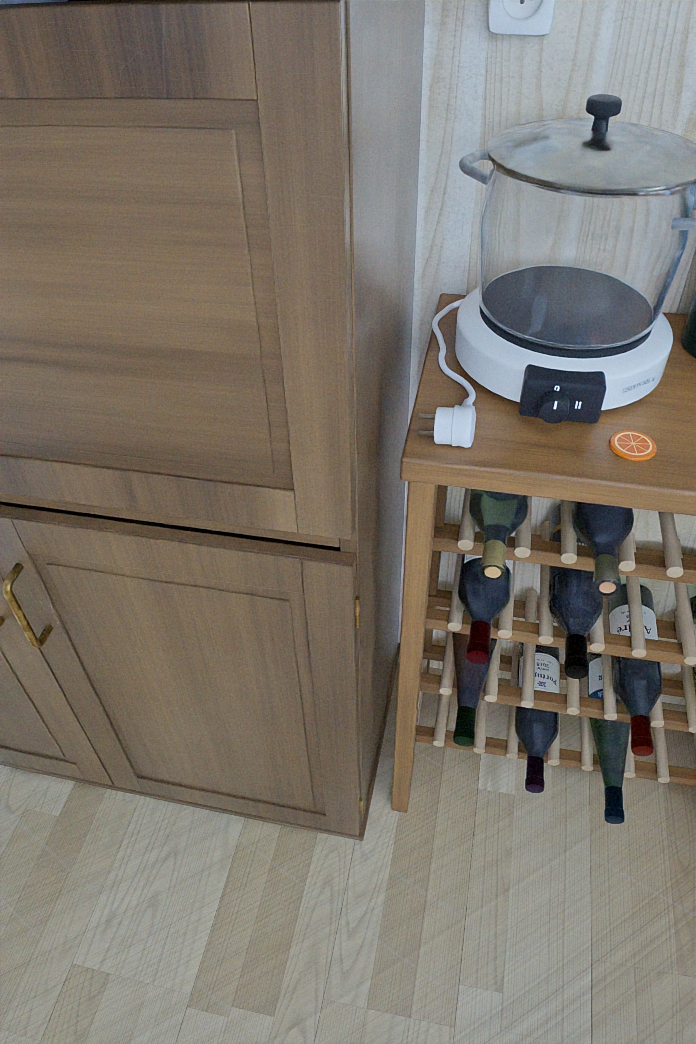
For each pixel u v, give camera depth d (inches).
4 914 47.61
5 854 50.56
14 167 20.41
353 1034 42.41
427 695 59.40
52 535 31.98
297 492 27.10
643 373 28.75
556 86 30.35
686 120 30.15
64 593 35.05
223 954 45.77
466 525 37.16
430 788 53.65
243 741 41.84
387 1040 42.13
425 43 30.24
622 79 29.62
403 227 30.96
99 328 23.79
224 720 40.55
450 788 53.60
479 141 32.55
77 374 25.35
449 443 28.16
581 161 24.59
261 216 20.16
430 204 35.00
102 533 31.14
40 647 39.18
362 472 28.21
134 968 45.21
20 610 34.34
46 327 24.19
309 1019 43.03
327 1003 43.65
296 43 16.80
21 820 52.36
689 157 25.17
